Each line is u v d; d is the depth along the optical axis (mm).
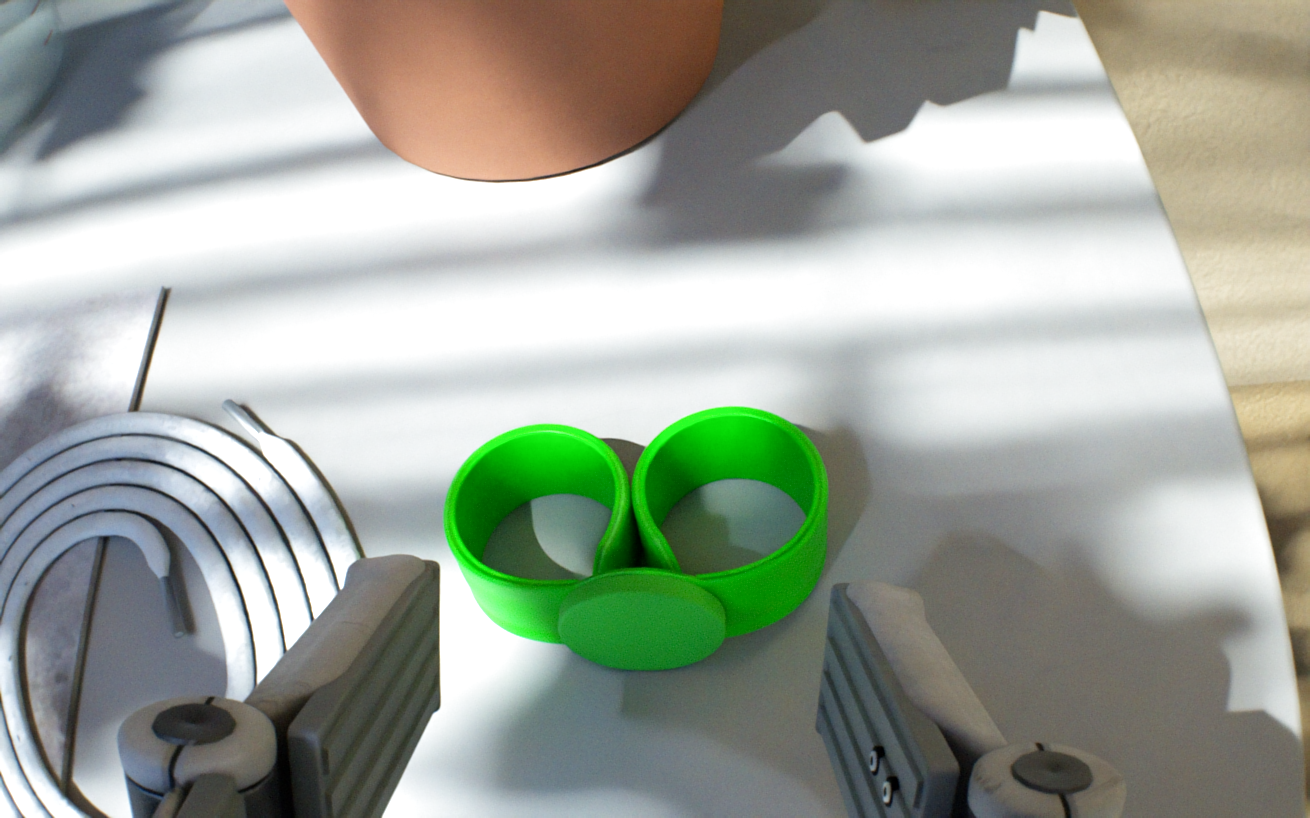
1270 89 526
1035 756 104
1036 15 307
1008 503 225
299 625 226
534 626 212
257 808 100
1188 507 218
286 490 245
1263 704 192
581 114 269
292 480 246
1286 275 670
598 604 195
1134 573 212
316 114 319
